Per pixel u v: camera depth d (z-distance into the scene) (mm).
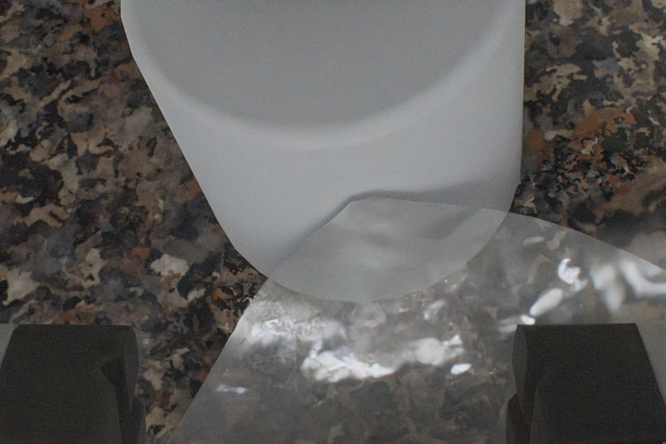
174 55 188
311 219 204
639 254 235
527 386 100
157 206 253
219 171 201
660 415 92
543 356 98
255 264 240
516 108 214
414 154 189
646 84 250
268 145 182
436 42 183
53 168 260
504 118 206
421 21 185
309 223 206
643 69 251
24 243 254
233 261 246
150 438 233
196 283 245
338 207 199
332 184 192
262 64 185
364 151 183
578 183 243
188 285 245
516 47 196
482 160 208
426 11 185
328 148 181
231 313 241
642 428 90
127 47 271
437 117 183
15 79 271
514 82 204
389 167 190
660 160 242
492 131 203
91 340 100
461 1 185
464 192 212
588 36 256
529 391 100
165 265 247
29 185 259
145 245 250
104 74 268
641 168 242
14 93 269
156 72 188
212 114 183
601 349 99
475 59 182
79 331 101
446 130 188
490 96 193
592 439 90
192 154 205
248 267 245
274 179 192
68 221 254
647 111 247
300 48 186
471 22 184
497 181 223
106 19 274
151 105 263
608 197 241
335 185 192
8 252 253
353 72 183
